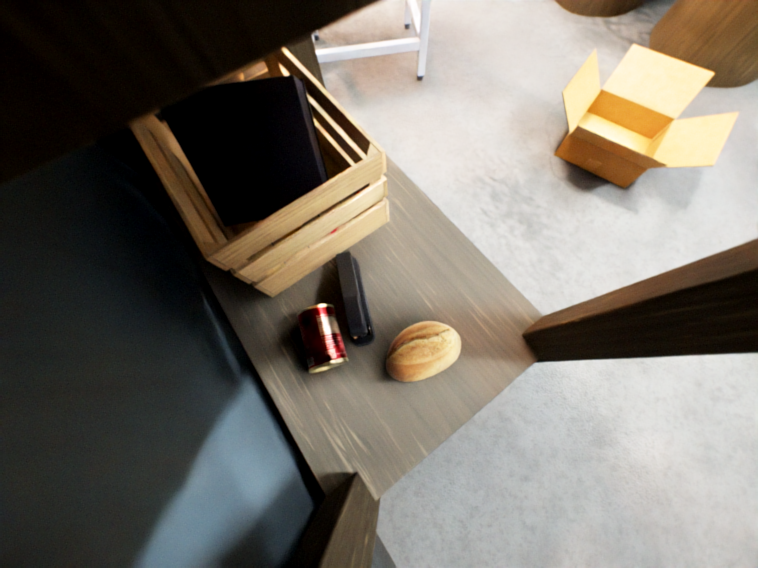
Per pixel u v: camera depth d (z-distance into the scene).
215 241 0.435
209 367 0.444
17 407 0.204
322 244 0.501
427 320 0.519
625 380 0.675
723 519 0.580
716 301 0.203
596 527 0.582
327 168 0.634
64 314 0.283
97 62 0.066
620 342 0.308
